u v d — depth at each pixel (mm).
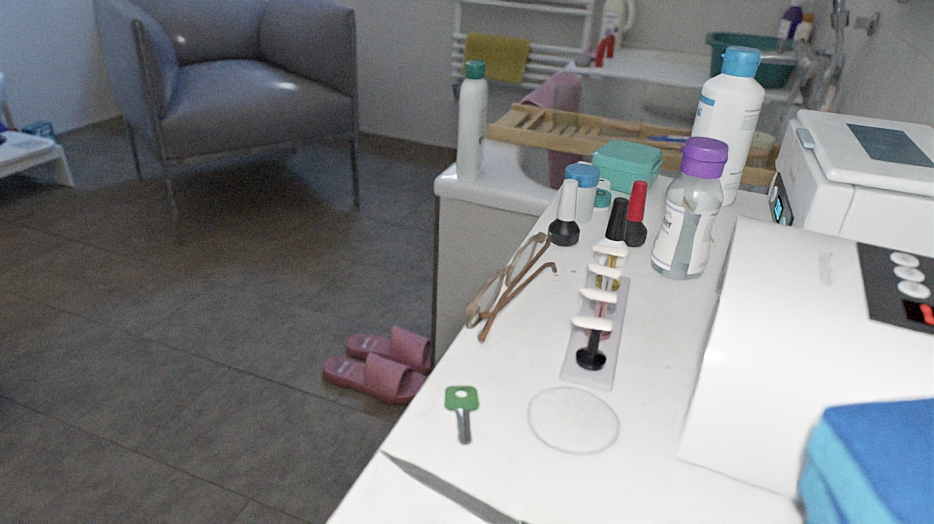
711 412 339
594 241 602
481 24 2734
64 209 2253
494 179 1199
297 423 1396
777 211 610
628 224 591
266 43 2342
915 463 226
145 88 1805
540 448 366
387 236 2203
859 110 1239
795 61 1564
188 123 1915
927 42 936
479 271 1247
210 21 2298
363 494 331
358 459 1315
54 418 1372
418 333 1713
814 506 263
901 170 494
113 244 2051
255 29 2407
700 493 343
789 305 345
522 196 1139
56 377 1485
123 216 2229
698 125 669
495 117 2903
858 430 240
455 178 1193
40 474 1239
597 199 656
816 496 263
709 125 657
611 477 350
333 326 1721
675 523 325
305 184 2565
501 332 464
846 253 400
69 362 1534
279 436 1360
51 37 2810
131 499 1200
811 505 266
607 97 2329
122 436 1336
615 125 1421
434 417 383
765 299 350
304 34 2171
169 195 1975
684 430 350
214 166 2682
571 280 535
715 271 563
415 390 1474
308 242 2134
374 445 1352
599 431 372
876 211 489
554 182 1767
